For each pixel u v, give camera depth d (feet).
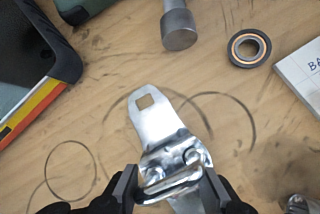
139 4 0.585
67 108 0.601
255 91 0.482
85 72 0.601
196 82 0.518
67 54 0.496
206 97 0.508
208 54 0.519
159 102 0.524
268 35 0.490
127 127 0.548
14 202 0.606
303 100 0.446
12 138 0.602
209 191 0.302
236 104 0.489
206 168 0.358
